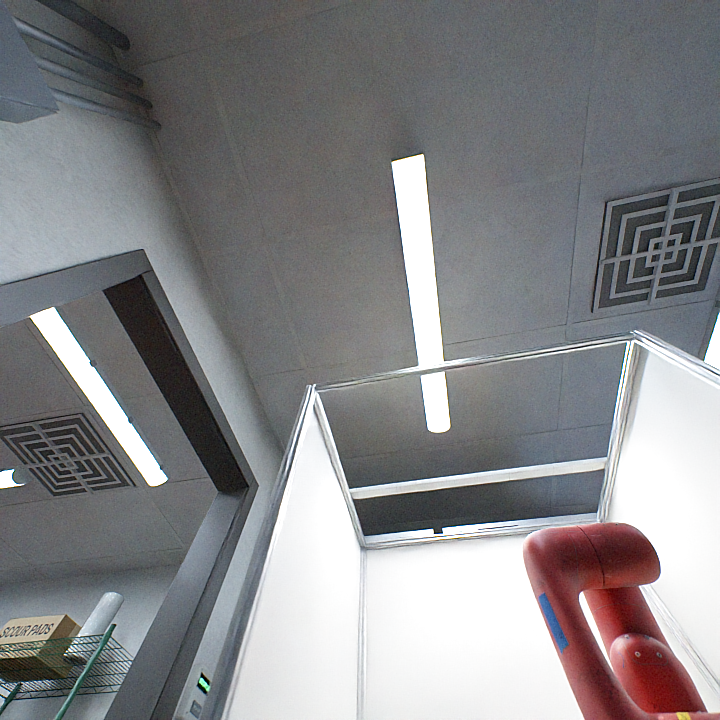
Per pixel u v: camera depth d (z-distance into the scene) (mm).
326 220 1277
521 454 1804
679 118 1105
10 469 1915
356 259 1342
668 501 812
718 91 1072
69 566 2409
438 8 997
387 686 878
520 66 1053
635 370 839
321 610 713
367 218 1265
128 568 2405
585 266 1332
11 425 1786
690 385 691
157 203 1137
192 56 1063
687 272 1322
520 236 1286
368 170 1195
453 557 1129
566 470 1031
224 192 1241
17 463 1935
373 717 833
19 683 1883
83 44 942
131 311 1036
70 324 1497
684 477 750
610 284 1351
